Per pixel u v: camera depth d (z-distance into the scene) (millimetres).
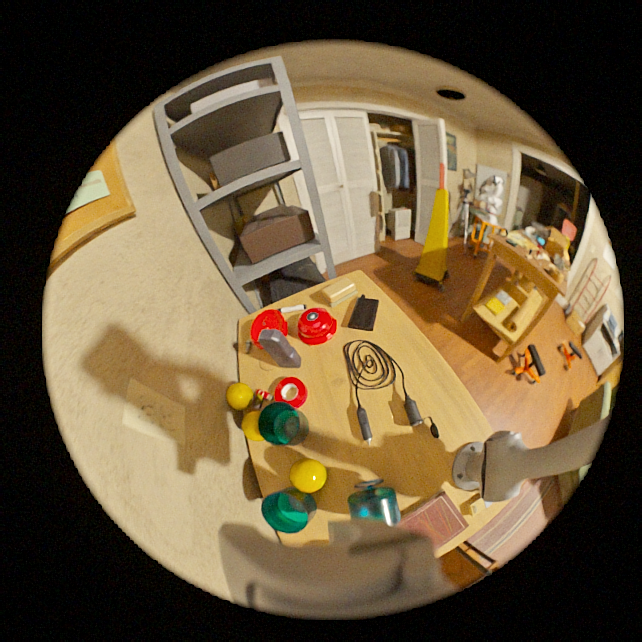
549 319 986
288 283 975
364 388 351
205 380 301
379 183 1794
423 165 1335
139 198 127
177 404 189
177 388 209
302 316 455
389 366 377
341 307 524
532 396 691
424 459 236
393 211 2128
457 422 261
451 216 2108
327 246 666
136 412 103
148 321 183
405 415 301
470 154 1158
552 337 857
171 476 101
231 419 325
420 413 296
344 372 390
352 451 278
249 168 367
